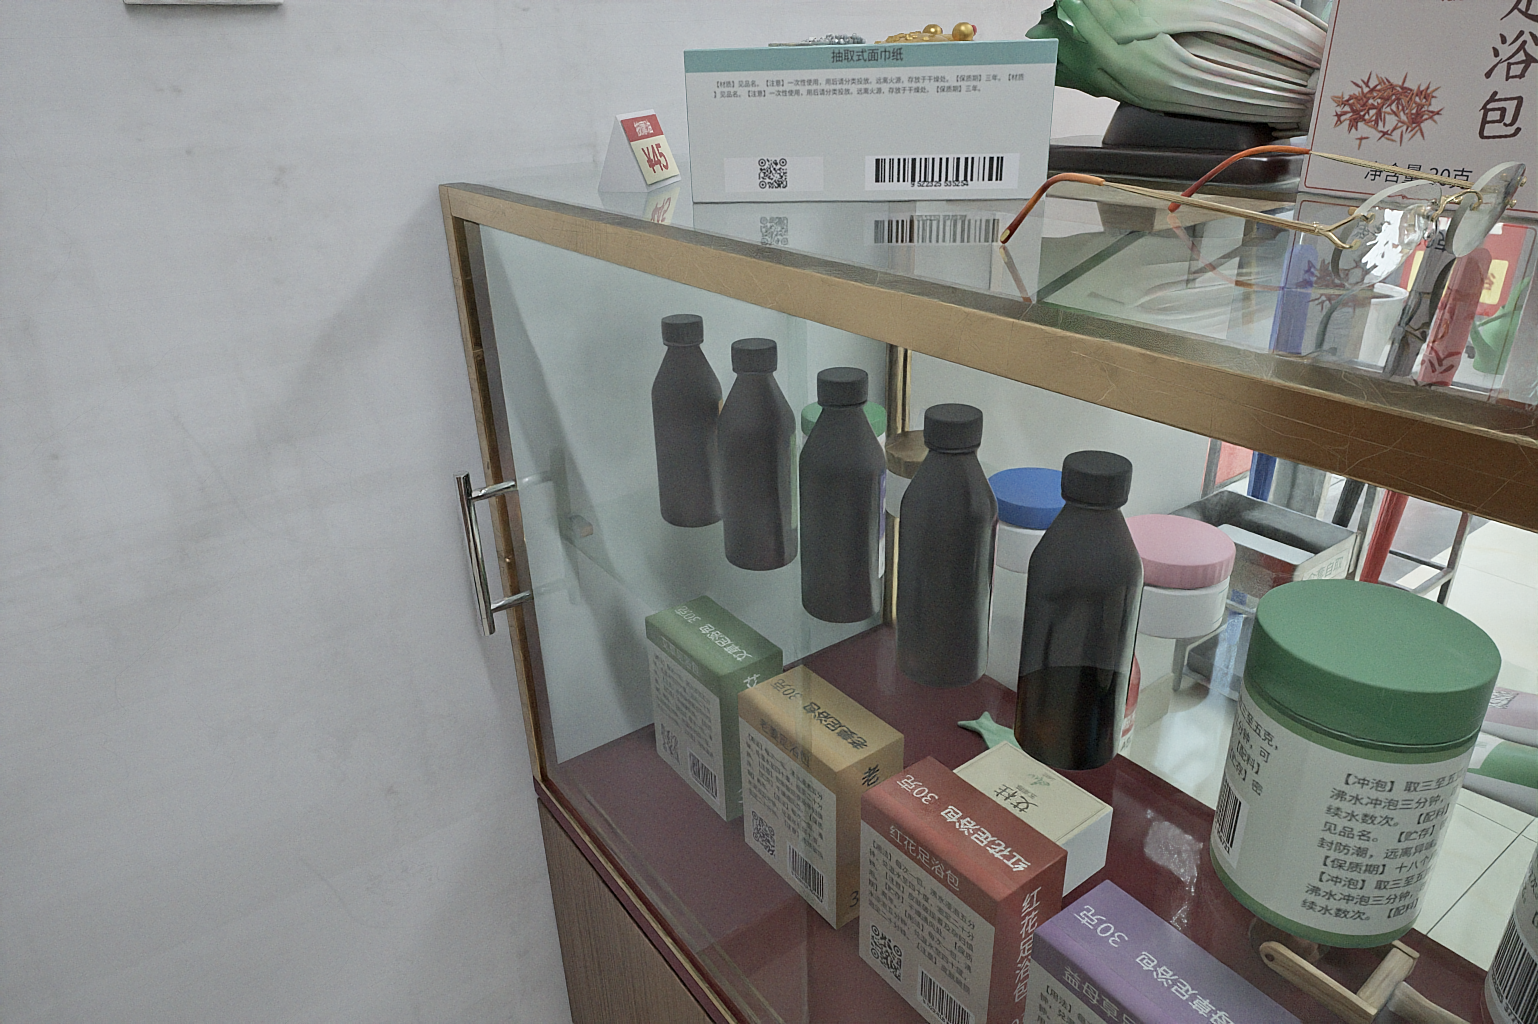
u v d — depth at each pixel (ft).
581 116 2.476
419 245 2.345
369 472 2.449
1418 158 1.493
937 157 1.674
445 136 2.301
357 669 2.597
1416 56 1.466
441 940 3.045
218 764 2.460
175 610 2.286
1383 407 0.760
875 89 1.641
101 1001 2.478
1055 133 3.501
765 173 1.715
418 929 2.981
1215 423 0.875
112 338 2.044
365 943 2.885
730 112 1.680
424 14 2.193
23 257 1.917
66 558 2.123
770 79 1.652
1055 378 1.005
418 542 2.584
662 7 2.509
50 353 1.991
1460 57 1.414
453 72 2.267
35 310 1.954
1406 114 1.495
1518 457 0.695
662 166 2.006
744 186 1.728
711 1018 2.346
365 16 2.127
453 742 2.842
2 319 1.928
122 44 1.901
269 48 2.043
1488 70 1.386
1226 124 1.828
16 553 2.066
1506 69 1.366
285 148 2.118
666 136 2.628
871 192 1.709
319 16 2.077
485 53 2.295
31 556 2.083
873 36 2.915
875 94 1.644
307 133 2.133
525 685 2.837
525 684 2.835
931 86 1.630
